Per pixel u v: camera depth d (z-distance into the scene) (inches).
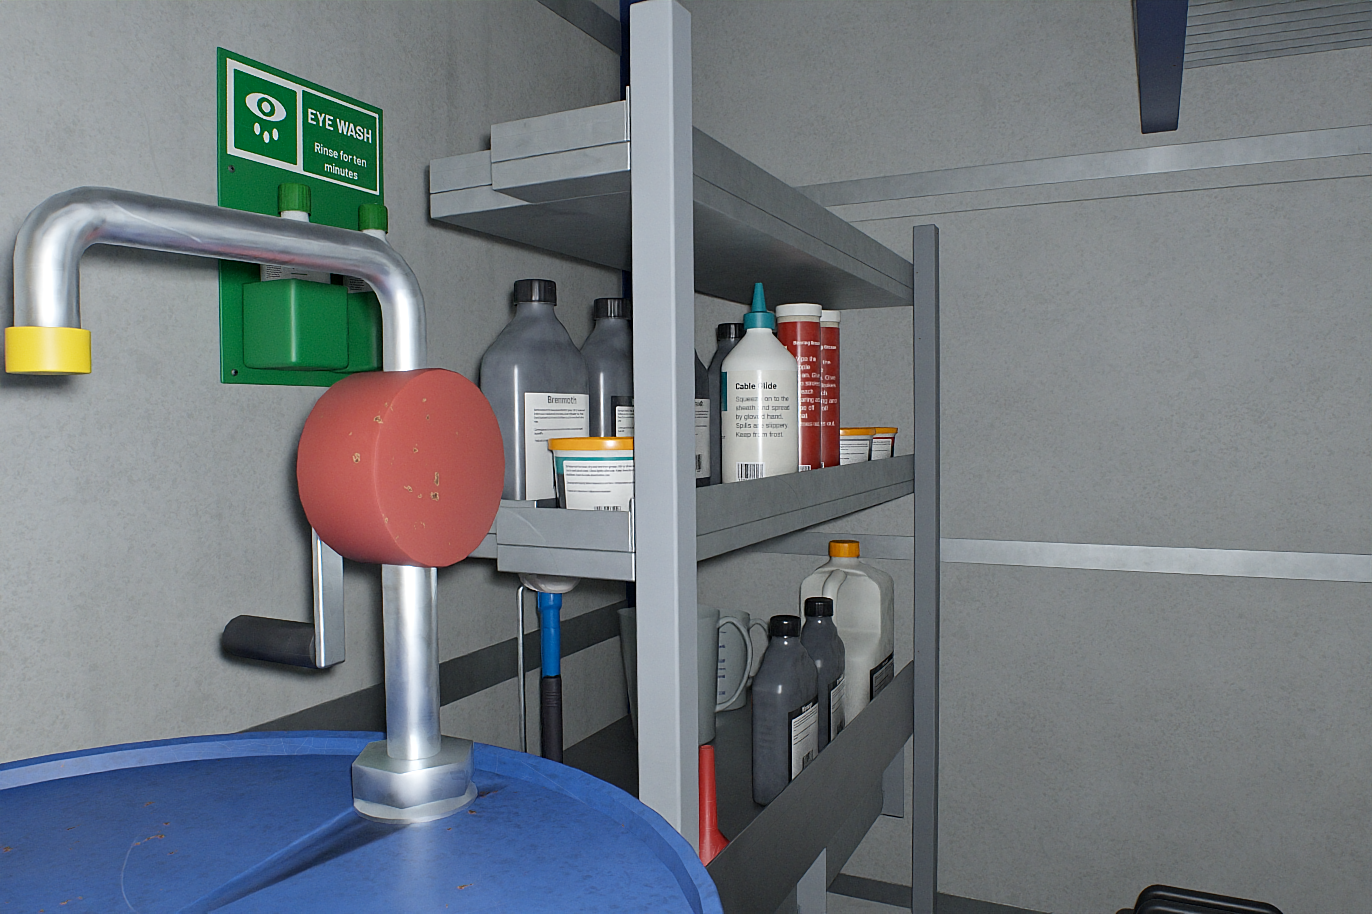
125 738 35.02
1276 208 52.64
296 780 25.25
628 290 69.00
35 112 31.85
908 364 62.19
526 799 23.99
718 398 49.10
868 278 49.91
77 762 25.47
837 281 49.66
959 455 60.96
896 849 63.63
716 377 49.19
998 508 60.01
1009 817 60.31
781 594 66.64
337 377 44.07
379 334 42.09
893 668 59.68
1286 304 52.62
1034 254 58.50
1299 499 52.68
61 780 25.03
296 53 41.99
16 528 31.51
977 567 60.70
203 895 18.90
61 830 21.87
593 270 64.83
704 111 67.90
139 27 35.22
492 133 29.24
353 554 22.88
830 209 64.10
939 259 61.06
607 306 39.07
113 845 21.13
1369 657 51.38
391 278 22.74
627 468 29.78
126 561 35.11
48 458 32.48
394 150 47.66
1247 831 54.31
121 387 34.90
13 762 24.73
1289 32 49.60
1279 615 53.30
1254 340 53.40
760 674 46.10
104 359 34.29
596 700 65.50
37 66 31.86
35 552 32.08
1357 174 50.83
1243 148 53.17
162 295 36.36
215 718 38.56
